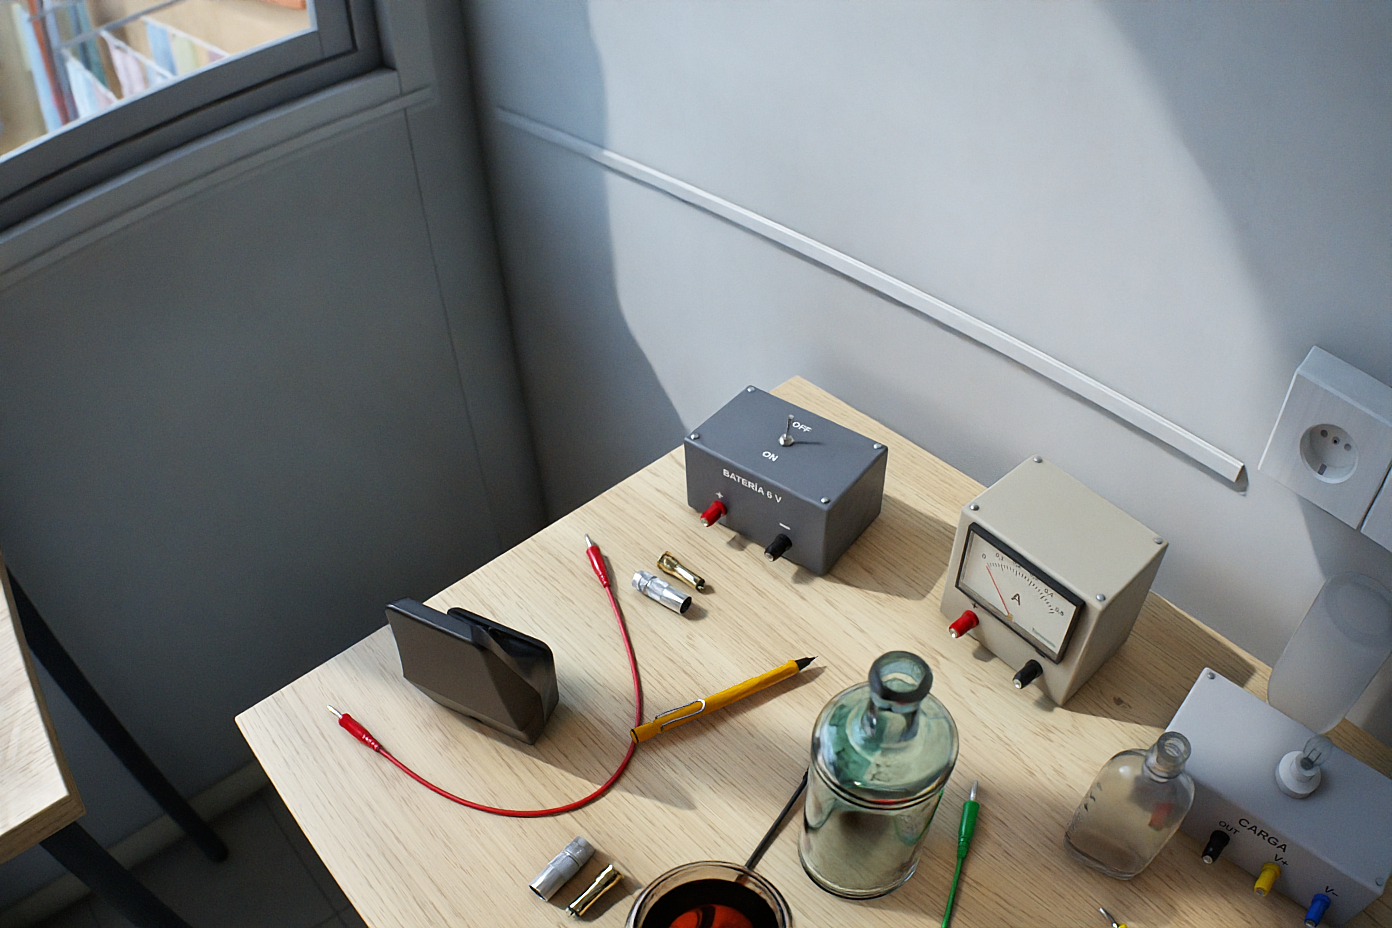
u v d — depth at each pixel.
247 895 1.340
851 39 0.700
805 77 0.758
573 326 1.279
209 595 1.269
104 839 1.304
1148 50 0.517
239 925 1.297
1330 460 0.519
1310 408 0.501
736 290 0.973
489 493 1.568
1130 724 0.596
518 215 1.250
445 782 0.598
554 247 1.217
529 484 1.623
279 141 1.038
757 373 1.014
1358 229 0.459
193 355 1.091
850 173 0.776
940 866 0.534
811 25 0.723
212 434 1.162
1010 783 0.574
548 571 0.739
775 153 0.832
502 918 0.523
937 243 0.741
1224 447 0.611
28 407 0.956
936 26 0.634
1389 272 0.453
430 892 0.536
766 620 0.692
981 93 0.636
